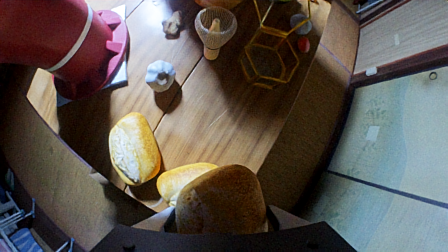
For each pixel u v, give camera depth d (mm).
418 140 414
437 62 290
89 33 171
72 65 176
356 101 1042
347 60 1145
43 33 92
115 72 249
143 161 225
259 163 291
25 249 426
